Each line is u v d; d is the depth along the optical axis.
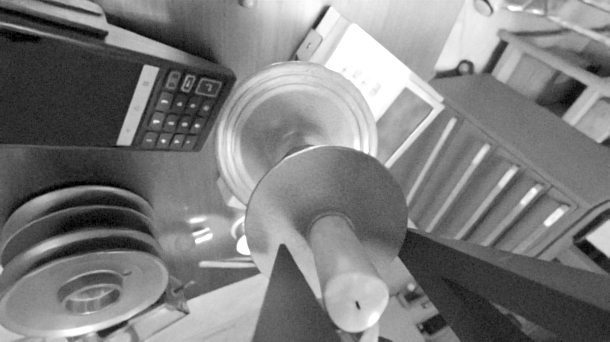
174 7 0.241
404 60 0.390
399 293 4.755
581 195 1.090
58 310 0.298
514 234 1.305
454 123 1.403
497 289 0.079
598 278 0.071
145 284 0.329
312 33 0.301
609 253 1.492
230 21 0.266
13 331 0.275
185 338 2.532
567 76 1.743
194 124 0.267
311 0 0.286
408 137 0.394
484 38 1.725
